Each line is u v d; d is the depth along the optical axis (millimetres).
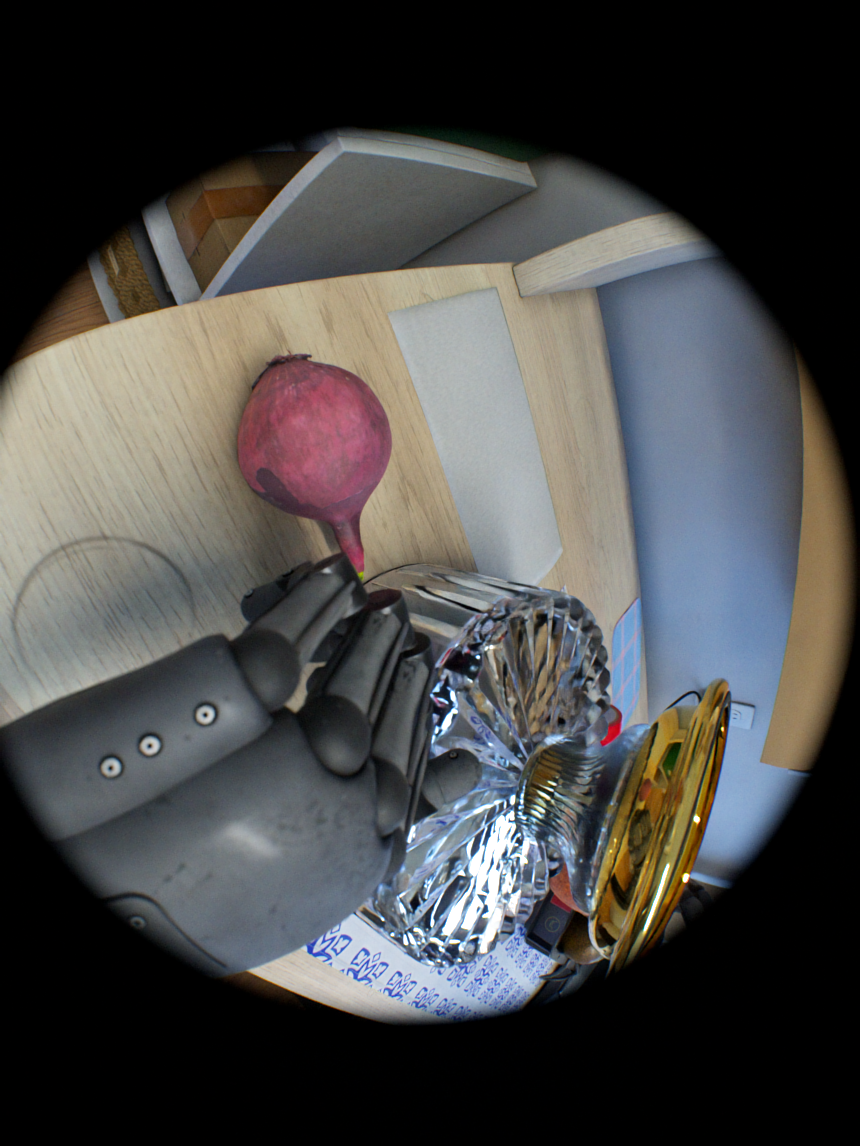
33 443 133
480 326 313
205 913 55
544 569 418
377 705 82
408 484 276
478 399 321
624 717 694
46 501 139
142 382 159
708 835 951
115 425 154
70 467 144
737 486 529
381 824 77
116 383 152
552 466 421
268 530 208
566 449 443
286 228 361
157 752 54
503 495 357
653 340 503
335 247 463
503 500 358
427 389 280
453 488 309
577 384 455
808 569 344
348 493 169
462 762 132
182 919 53
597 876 140
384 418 173
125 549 162
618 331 526
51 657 144
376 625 103
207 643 63
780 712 438
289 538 216
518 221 520
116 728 53
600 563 542
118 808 52
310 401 148
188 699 57
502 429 345
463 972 396
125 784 52
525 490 379
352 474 162
